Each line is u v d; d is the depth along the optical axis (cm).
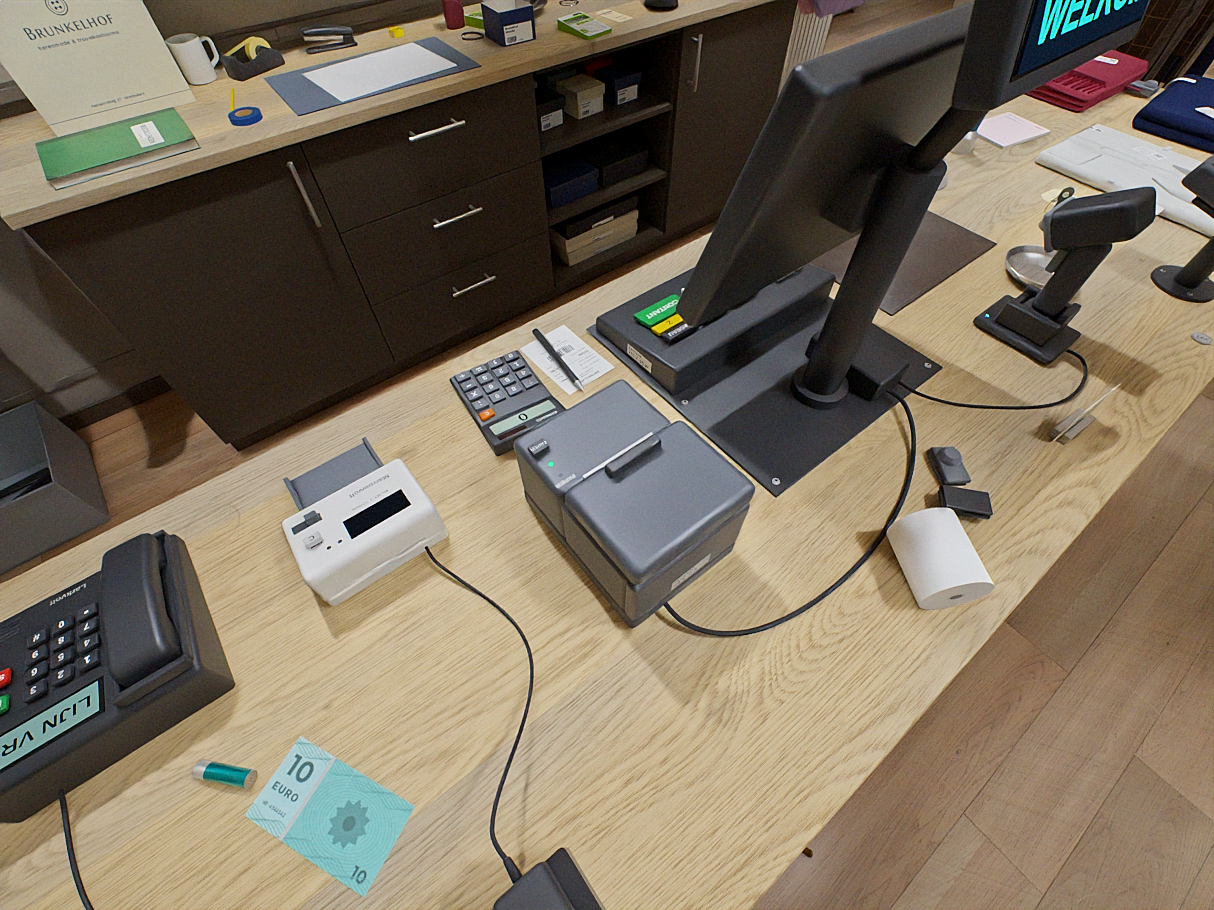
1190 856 119.1
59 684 46.7
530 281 211.1
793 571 57.8
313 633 54.4
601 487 48.2
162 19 142.9
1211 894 115.2
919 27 40.1
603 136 221.4
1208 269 81.3
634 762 47.5
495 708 50.2
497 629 54.5
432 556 57.6
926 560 52.4
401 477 58.5
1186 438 186.7
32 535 159.3
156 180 121.1
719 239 49.0
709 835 44.4
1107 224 62.8
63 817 44.1
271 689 51.3
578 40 163.9
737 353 75.5
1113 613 151.2
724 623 54.7
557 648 53.4
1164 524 167.3
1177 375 74.0
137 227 126.0
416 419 70.6
